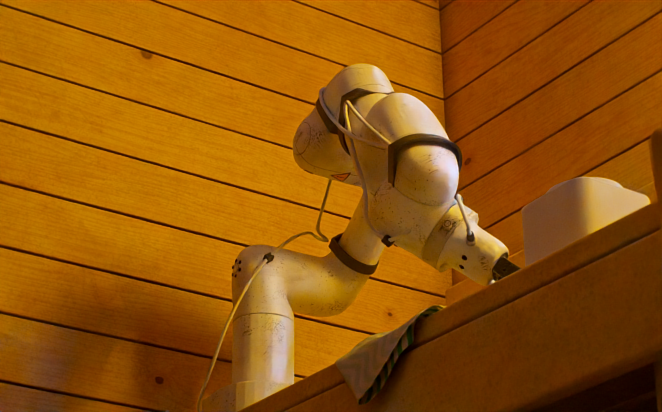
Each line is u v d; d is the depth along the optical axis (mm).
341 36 2385
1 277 1872
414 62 2459
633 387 1444
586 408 1505
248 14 2287
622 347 1093
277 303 1855
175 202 2072
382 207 1603
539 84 2252
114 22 2131
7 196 1922
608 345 1106
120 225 2006
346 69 1775
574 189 1402
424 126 1616
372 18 2442
